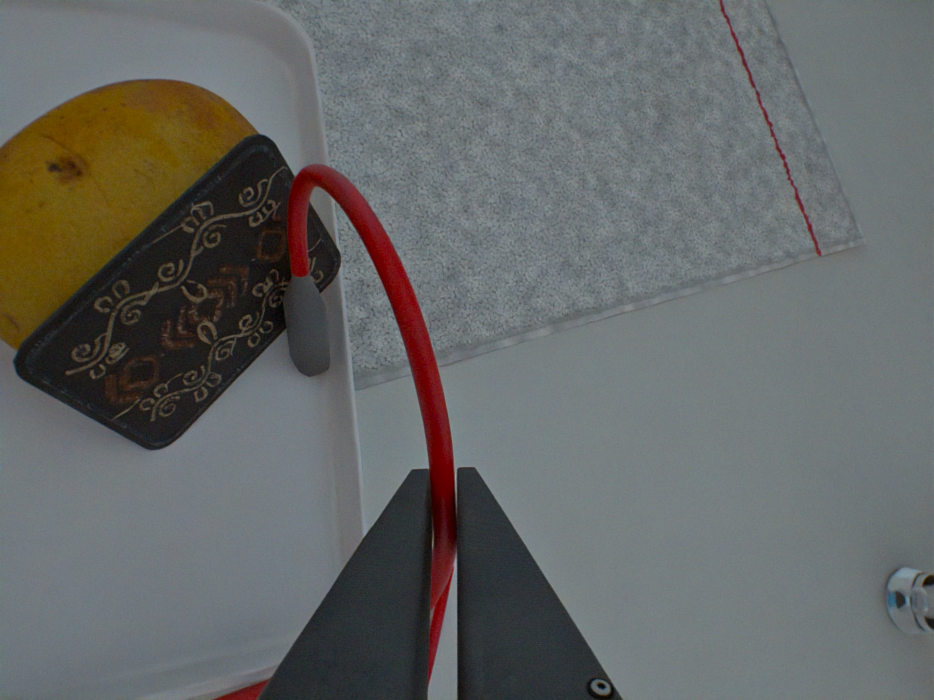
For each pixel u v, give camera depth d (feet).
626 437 1.222
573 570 1.118
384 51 1.177
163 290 0.579
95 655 0.625
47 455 0.644
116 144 0.571
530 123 1.275
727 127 1.506
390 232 1.103
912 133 1.848
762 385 1.391
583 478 1.165
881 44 1.887
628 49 1.431
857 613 1.361
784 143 1.578
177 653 0.653
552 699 0.291
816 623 1.310
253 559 0.700
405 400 1.064
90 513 0.649
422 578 0.379
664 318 1.322
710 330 1.365
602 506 1.169
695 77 1.500
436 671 0.989
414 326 0.430
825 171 1.620
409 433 1.054
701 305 1.370
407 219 1.121
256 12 0.798
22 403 0.645
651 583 1.175
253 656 0.662
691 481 1.260
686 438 1.278
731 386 1.355
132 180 0.568
